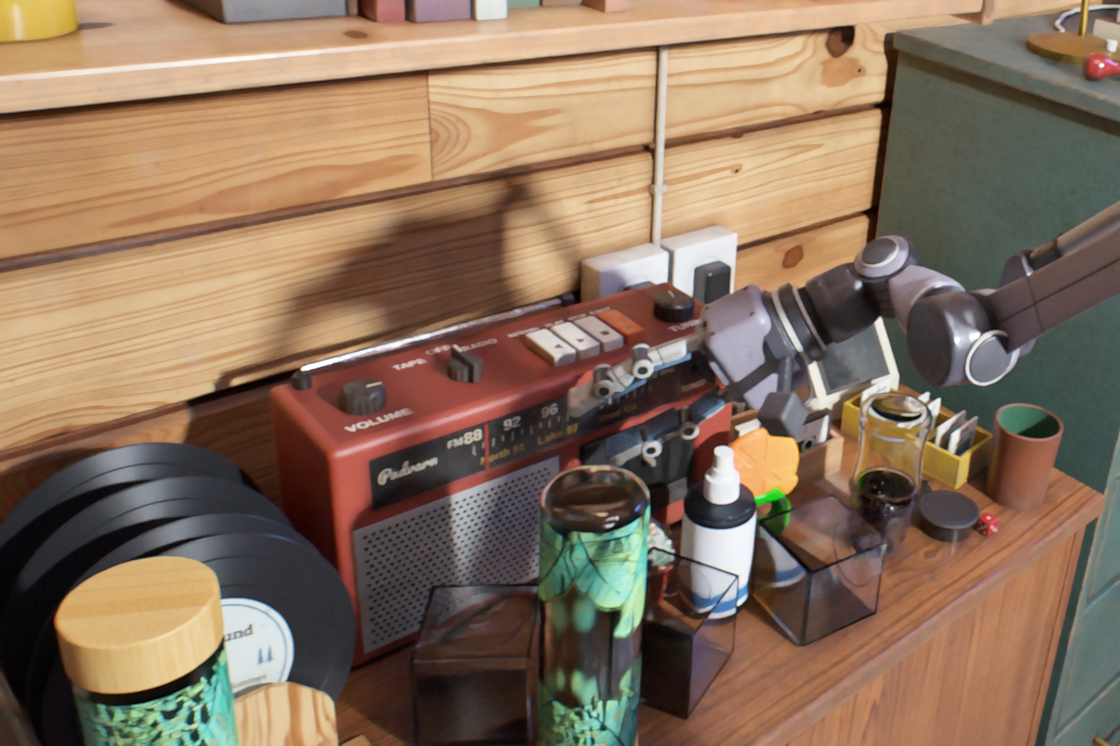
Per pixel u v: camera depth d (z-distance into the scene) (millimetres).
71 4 595
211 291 843
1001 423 1135
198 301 839
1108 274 646
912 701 1010
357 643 815
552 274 1078
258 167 837
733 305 822
